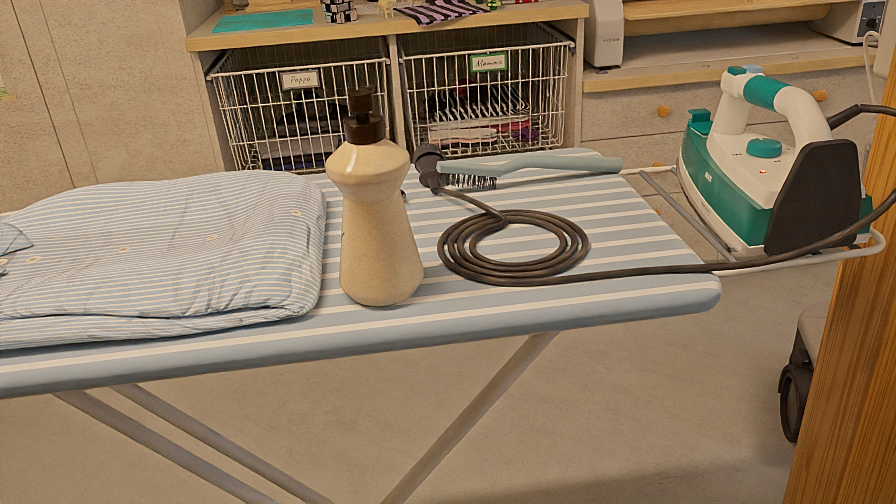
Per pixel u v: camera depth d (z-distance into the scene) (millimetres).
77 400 726
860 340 848
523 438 1666
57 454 1718
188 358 539
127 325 554
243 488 815
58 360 543
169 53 1713
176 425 820
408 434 1703
